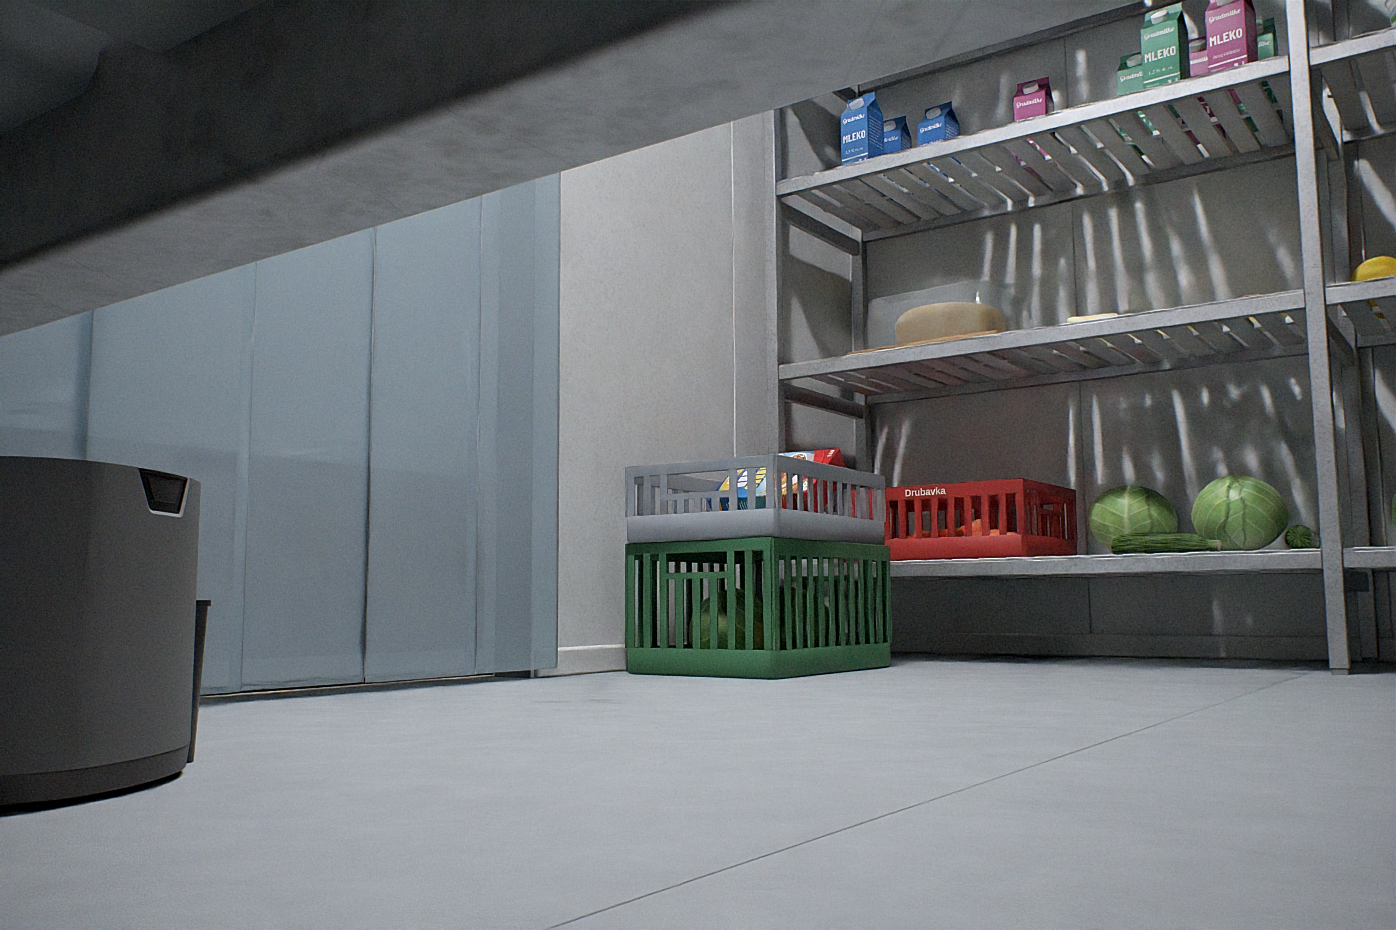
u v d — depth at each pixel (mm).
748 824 626
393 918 444
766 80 104
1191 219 2414
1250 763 843
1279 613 2255
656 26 95
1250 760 858
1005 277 2639
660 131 115
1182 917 437
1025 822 626
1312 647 2204
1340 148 2221
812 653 1880
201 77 134
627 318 2143
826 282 2775
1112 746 947
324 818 653
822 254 2769
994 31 95
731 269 2441
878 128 2534
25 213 157
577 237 2044
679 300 2281
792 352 2622
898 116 2835
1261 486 1995
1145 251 2463
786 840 583
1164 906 452
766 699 1431
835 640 2102
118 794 742
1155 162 2375
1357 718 1151
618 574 2071
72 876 517
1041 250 2596
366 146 118
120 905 466
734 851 559
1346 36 2273
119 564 737
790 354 2614
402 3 114
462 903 465
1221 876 501
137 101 142
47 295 173
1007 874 507
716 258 2398
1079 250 2545
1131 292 2472
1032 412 2575
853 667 1988
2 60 142
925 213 2677
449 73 109
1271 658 2244
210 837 602
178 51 138
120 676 734
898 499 2328
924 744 970
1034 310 2593
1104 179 2489
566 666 1924
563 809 676
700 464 1897
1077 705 1317
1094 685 1622
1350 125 2196
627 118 112
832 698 1438
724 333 2402
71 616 705
